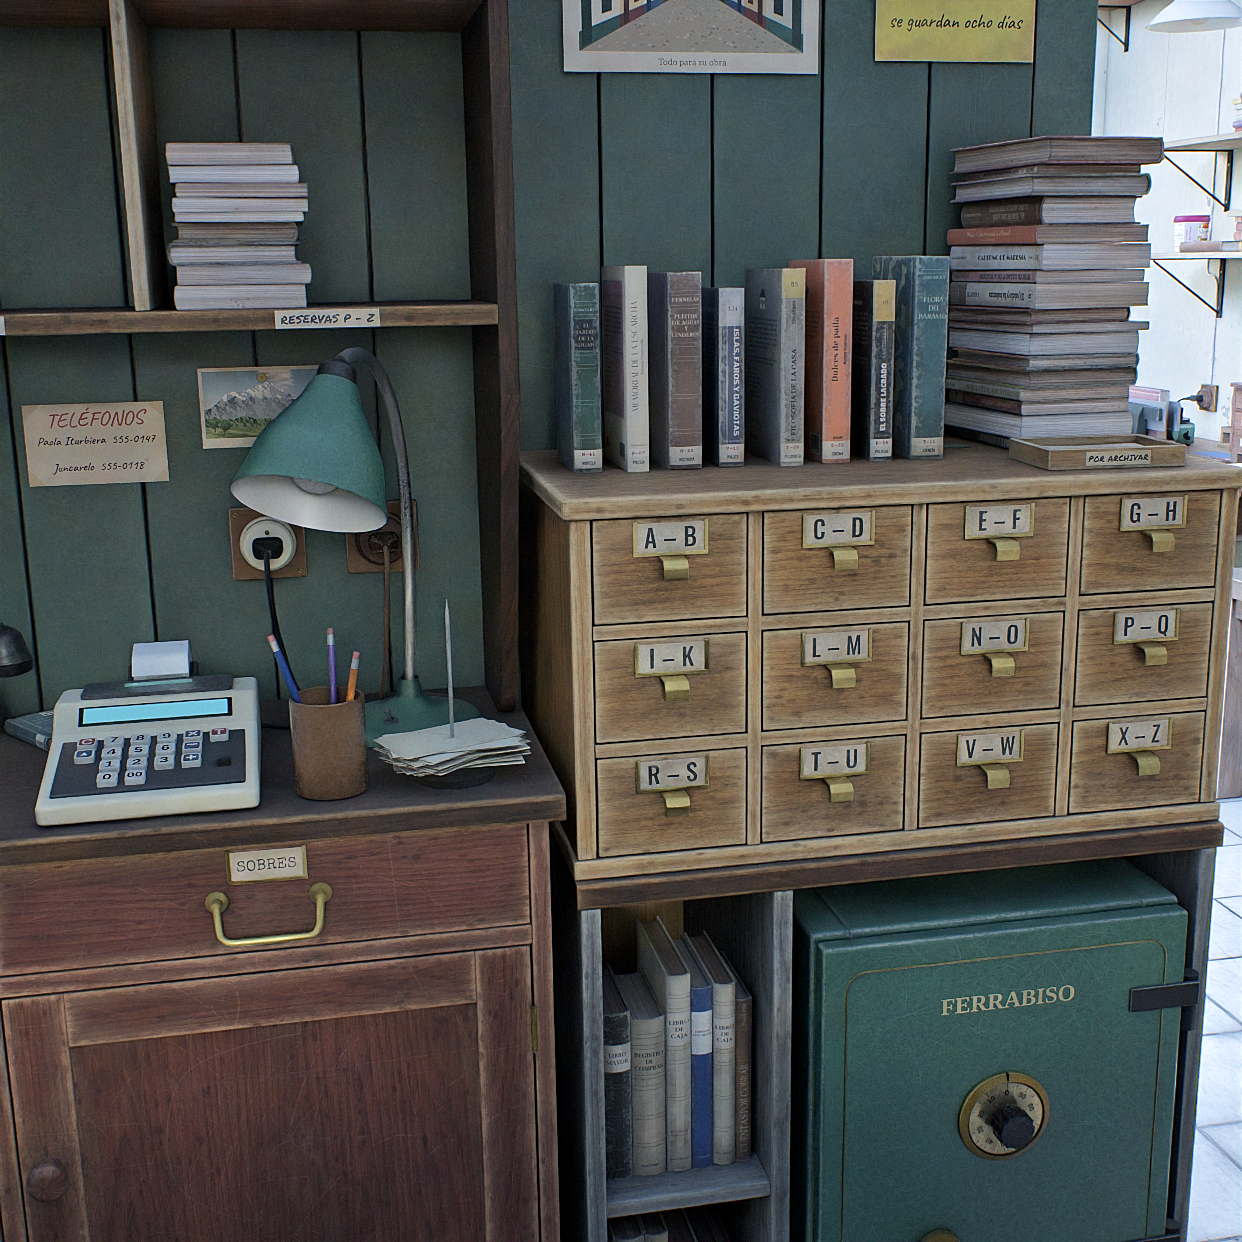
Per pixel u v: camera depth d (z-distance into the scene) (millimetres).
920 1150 1688
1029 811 1666
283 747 1688
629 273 1623
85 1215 1535
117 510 1796
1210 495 1627
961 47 1875
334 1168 1588
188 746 1540
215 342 1777
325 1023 1551
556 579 1596
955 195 1919
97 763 1515
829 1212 1682
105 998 1490
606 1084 1678
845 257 1907
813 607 1563
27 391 1747
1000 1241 1737
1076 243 1729
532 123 1796
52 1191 1485
